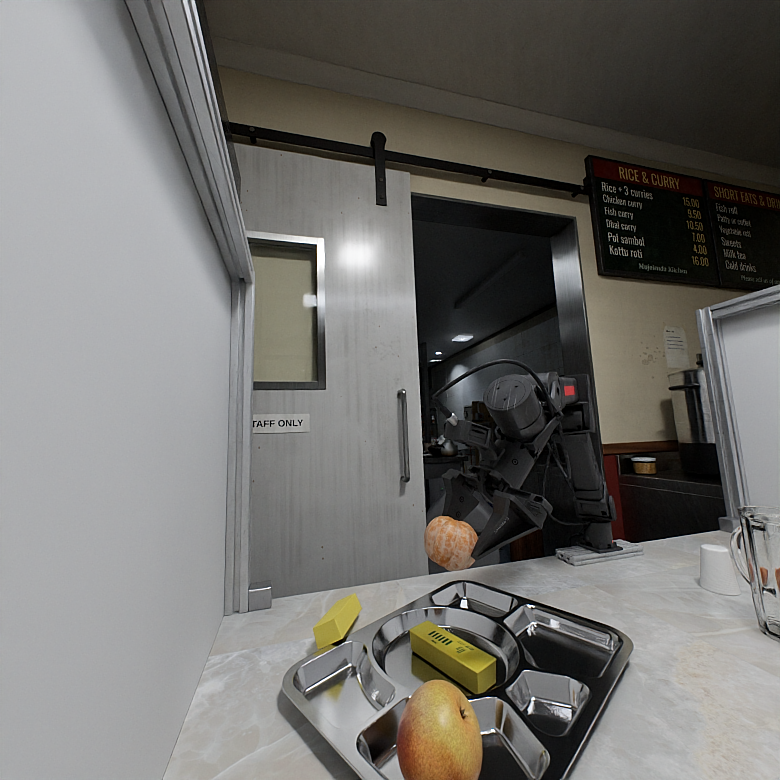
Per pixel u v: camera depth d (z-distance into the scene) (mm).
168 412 335
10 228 146
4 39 143
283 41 1254
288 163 1233
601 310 1582
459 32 1245
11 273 147
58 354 177
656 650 478
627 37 1280
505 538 404
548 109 1559
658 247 1685
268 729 371
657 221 1707
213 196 459
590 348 1532
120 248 241
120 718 241
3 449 143
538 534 2745
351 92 1395
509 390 440
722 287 1801
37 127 162
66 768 183
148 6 250
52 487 172
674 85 1468
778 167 1967
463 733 290
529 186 1572
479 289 3381
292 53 1294
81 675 196
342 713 388
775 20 1242
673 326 1681
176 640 359
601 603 609
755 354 980
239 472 656
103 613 219
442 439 6504
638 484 1390
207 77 324
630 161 1761
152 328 297
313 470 1115
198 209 444
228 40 1239
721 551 638
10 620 147
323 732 336
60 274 178
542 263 3015
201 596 460
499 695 375
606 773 311
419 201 1447
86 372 201
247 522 640
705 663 448
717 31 1271
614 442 1502
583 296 1561
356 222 1269
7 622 145
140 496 273
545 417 454
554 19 1216
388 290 1265
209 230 504
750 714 368
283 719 383
